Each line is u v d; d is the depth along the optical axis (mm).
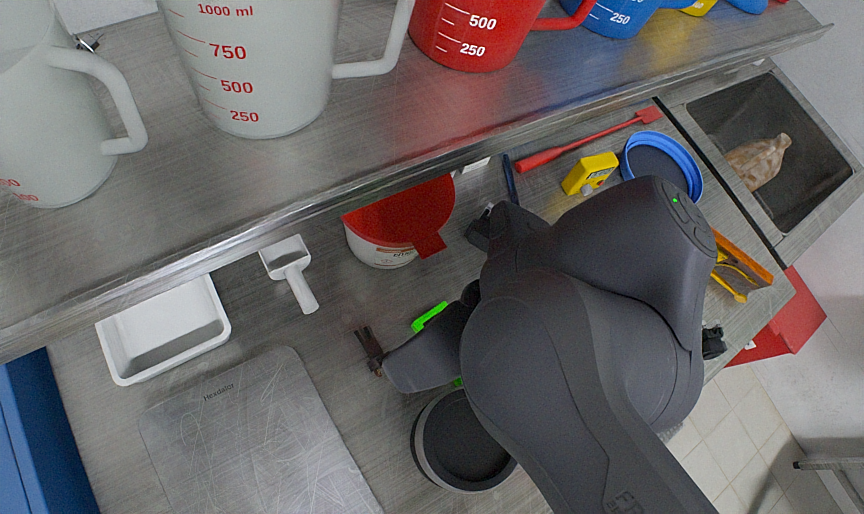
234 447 512
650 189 288
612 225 300
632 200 294
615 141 892
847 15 1033
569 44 423
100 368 530
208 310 591
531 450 221
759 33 541
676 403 272
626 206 296
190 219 273
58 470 460
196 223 273
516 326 232
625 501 181
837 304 1360
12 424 431
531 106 375
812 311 1382
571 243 323
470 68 369
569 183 785
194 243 268
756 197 1368
